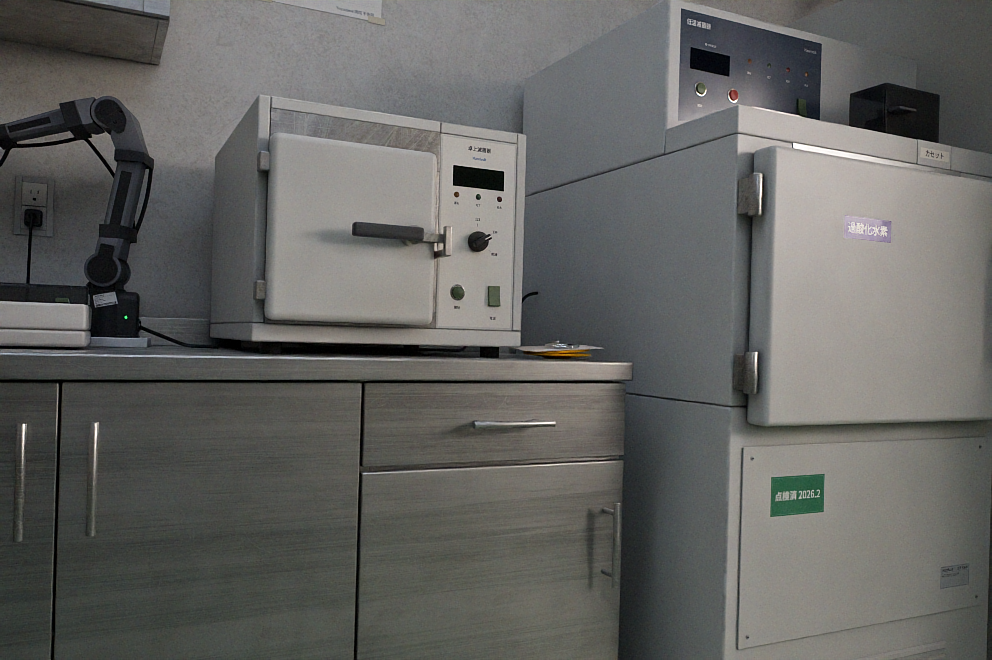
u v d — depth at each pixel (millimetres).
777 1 2571
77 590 1109
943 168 1638
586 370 1438
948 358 1566
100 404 1119
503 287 1476
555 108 1967
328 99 1949
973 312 1597
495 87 2143
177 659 1165
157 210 1786
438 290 1421
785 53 1716
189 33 1812
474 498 1367
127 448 1134
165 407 1155
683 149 1535
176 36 1800
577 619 1458
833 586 1508
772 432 1444
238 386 1199
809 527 1480
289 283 1263
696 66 1613
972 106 1861
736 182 1403
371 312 1321
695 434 1478
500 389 1387
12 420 1073
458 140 1435
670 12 1586
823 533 1496
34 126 1472
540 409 1421
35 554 1086
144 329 1549
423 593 1329
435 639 1339
